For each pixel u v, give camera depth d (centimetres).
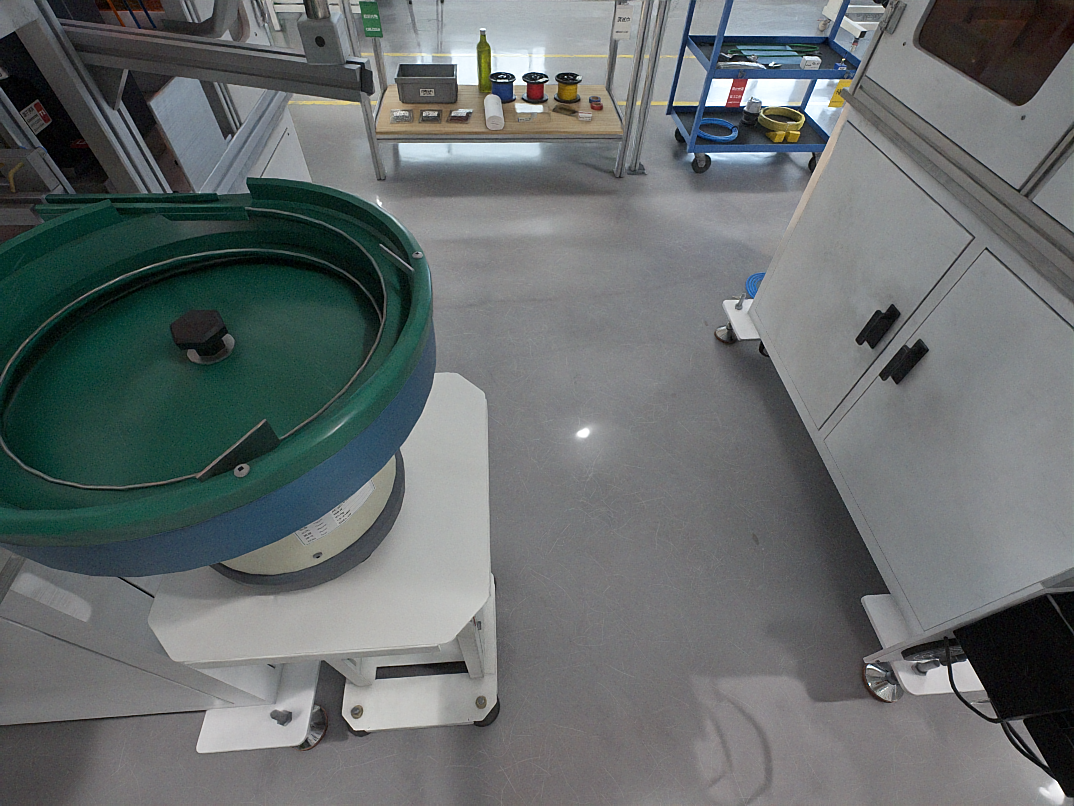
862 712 112.2
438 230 226.6
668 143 288.1
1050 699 69.2
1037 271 81.8
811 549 136.0
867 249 118.4
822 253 134.6
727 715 111.1
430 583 53.1
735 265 216.1
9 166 44.3
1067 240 75.6
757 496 145.8
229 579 52.8
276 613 50.8
